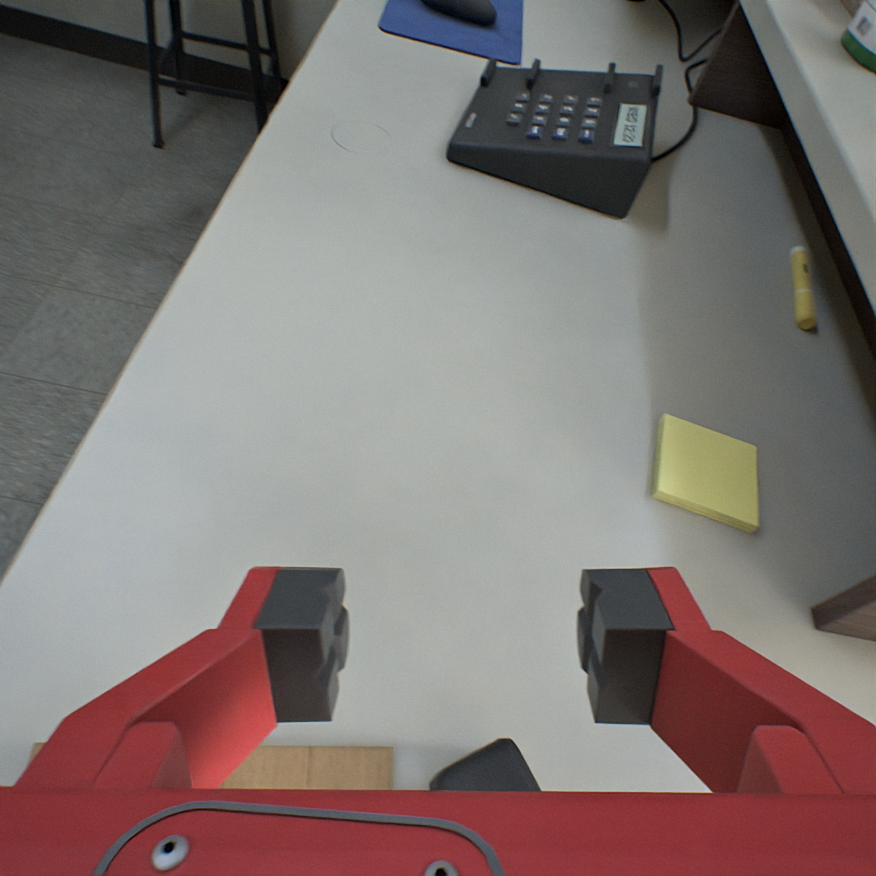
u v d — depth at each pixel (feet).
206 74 7.428
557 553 1.327
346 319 1.598
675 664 0.272
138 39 7.211
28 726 0.964
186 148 6.776
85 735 0.219
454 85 2.436
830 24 2.155
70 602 1.079
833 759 0.207
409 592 1.211
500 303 1.752
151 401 1.343
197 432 1.322
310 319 1.573
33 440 4.478
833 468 1.638
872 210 1.424
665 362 1.747
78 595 1.088
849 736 0.215
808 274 2.061
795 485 1.576
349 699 1.078
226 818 0.165
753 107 2.741
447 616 1.199
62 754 0.212
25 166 6.106
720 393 1.719
